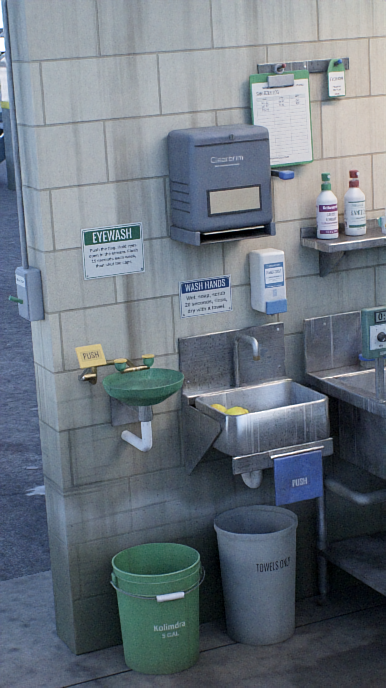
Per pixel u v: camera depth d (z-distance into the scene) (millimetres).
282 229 5068
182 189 4738
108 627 5064
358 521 5442
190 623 4857
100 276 4799
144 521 5047
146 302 4894
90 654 5036
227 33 4839
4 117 18074
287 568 4995
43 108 4611
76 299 4782
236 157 4715
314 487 4865
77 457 4890
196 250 4939
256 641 5025
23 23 4556
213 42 4823
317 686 4712
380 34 5093
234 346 5024
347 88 5076
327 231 5024
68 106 4646
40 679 4869
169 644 4826
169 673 4854
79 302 4788
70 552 4945
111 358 4876
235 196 4736
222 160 4696
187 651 4869
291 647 5004
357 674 4779
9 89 4647
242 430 4730
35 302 4770
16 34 4632
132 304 4873
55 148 4653
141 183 4805
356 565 5112
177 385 4665
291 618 5068
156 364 4954
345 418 5040
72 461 4885
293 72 4939
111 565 5023
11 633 5242
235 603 5020
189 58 4796
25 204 4803
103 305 4828
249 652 4984
